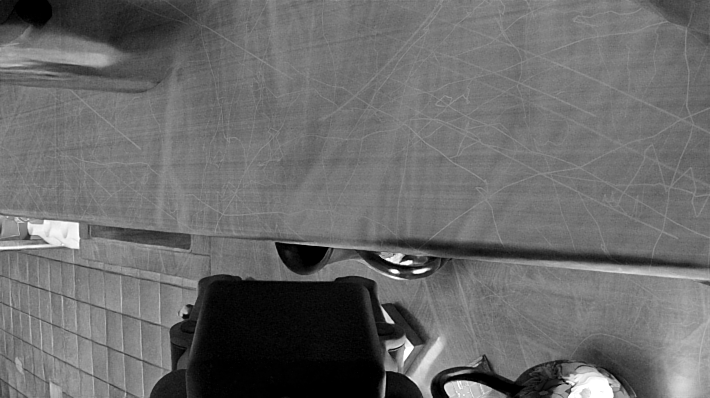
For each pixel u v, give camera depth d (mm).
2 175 314
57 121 266
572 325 573
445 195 140
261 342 127
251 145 181
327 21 161
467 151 136
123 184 229
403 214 148
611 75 115
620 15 113
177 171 205
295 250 582
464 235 137
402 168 147
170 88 207
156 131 213
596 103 117
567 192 122
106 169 237
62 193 264
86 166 248
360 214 156
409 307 692
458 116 137
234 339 127
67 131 259
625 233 115
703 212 105
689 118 106
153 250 1096
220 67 190
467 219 137
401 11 146
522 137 128
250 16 180
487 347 631
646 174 112
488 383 540
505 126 130
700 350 498
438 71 140
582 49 119
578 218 121
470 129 135
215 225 194
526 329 603
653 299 524
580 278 567
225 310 137
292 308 139
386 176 150
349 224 158
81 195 252
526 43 126
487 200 133
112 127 233
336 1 159
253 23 179
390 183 150
